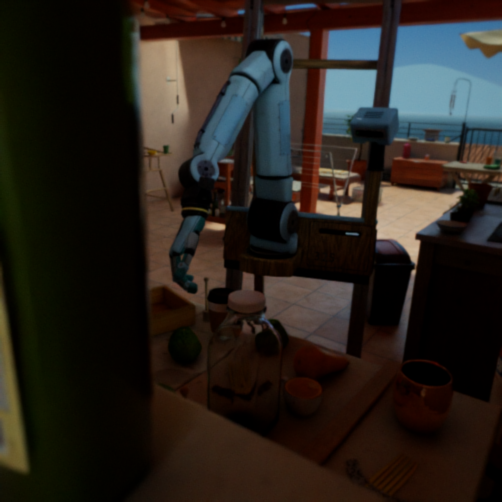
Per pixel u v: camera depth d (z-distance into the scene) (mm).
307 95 4709
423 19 3933
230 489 215
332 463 675
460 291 1870
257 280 1938
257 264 1317
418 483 644
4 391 161
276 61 1124
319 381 874
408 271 2935
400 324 3095
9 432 166
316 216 1419
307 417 772
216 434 251
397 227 5609
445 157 8480
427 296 1921
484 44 4994
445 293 1906
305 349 861
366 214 1377
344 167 9647
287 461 233
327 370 856
